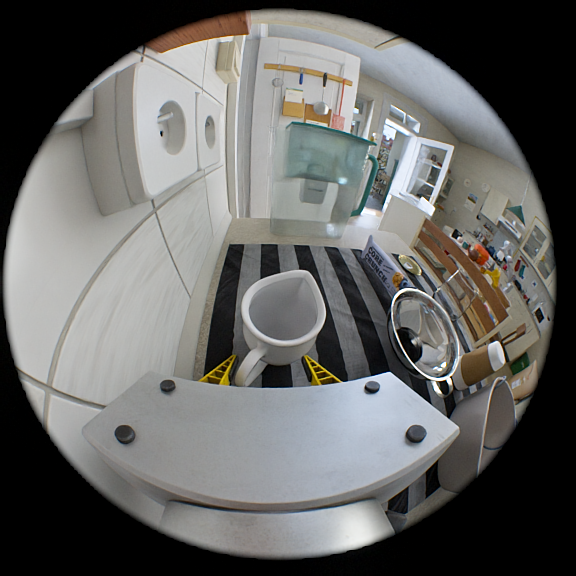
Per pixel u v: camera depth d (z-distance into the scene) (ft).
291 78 1.450
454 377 0.436
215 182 0.893
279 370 0.578
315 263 1.032
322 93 1.724
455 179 6.159
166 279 0.460
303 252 1.102
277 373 0.570
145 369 0.298
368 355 0.630
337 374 0.574
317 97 1.814
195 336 0.612
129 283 0.279
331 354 0.635
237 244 1.109
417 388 0.493
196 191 0.633
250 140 2.654
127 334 0.258
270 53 0.884
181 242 0.559
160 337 0.402
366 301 0.849
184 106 0.171
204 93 0.354
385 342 0.675
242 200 3.723
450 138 4.179
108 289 0.210
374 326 0.738
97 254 0.175
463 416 0.231
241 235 1.200
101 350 0.169
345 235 1.356
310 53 0.864
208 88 0.359
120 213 0.222
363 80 3.224
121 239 0.242
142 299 0.331
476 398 0.232
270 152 2.832
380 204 13.785
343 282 0.936
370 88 3.567
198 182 0.634
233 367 0.361
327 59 0.959
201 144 0.326
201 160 0.359
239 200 3.714
